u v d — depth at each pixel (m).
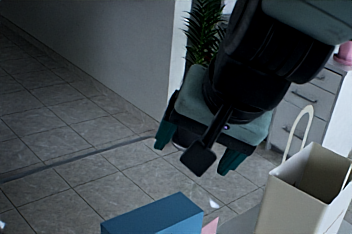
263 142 2.929
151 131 2.734
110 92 2.980
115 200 2.076
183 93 0.362
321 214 0.739
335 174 0.924
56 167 2.197
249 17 0.261
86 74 3.134
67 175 2.160
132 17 2.493
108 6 2.624
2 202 1.886
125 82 2.808
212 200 2.246
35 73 3.133
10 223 1.789
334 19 0.228
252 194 2.371
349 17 0.223
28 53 3.443
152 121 2.739
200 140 0.331
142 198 2.135
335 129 2.541
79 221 1.896
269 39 0.272
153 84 2.594
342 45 2.286
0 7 3.899
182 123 0.396
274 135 2.747
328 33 0.244
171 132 0.432
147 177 2.296
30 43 3.650
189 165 0.323
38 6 3.316
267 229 0.834
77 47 3.099
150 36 2.440
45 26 3.353
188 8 2.280
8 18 3.851
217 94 0.342
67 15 3.033
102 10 2.688
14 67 3.152
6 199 1.909
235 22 0.279
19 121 2.505
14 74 3.047
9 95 2.757
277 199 0.784
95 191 2.101
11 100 2.705
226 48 0.293
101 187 2.138
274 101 0.340
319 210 0.737
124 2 2.493
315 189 0.973
